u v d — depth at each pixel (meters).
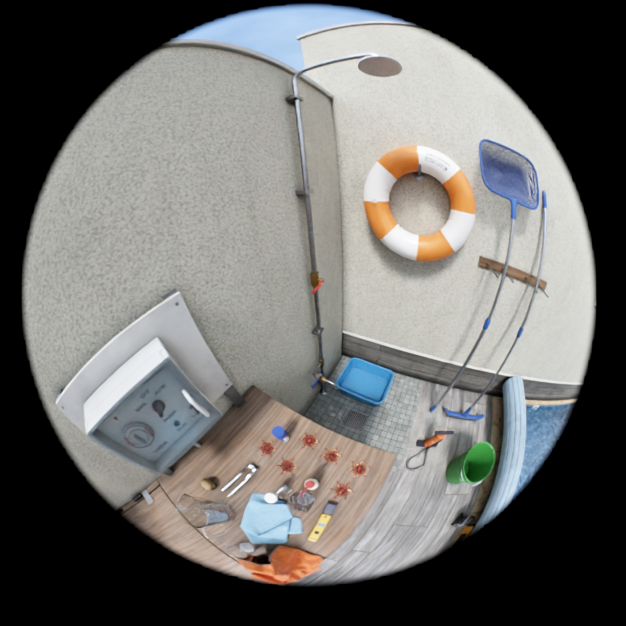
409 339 1.235
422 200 0.759
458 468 0.463
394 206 0.868
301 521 0.216
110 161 0.118
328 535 0.162
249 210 0.504
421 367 1.316
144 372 0.210
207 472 0.337
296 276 0.804
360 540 0.287
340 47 0.299
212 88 0.209
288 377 0.936
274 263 0.663
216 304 0.483
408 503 0.476
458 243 0.650
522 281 0.527
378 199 0.781
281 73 0.333
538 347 0.485
